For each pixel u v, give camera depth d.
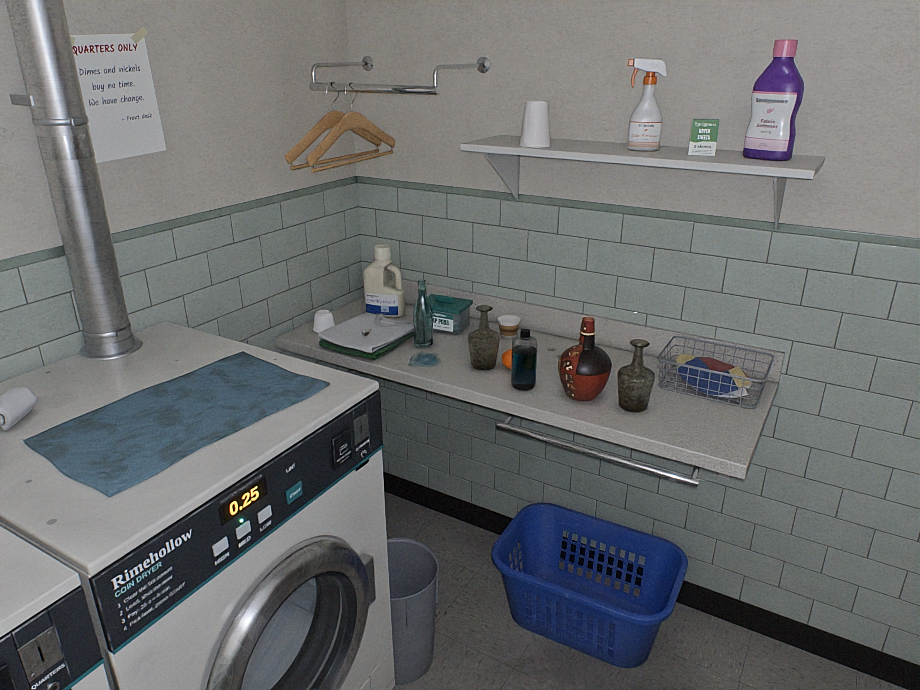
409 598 1.917
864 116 1.624
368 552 1.627
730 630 2.255
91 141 1.504
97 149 1.630
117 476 1.171
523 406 1.808
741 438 1.653
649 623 1.951
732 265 1.892
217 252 1.994
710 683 2.068
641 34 1.814
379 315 2.322
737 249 1.871
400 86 1.924
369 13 2.212
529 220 2.165
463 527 2.740
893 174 1.633
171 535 1.094
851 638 2.086
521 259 2.228
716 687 2.055
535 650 2.182
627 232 2.014
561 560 2.456
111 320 1.617
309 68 2.165
